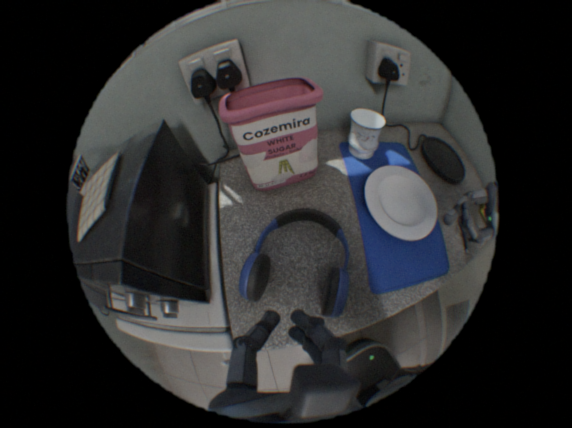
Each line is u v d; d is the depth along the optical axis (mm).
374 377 549
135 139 281
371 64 309
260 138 285
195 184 424
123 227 170
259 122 260
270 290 307
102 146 327
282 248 343
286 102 236
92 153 318
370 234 330
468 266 479
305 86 288
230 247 357
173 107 346
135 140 279
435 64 258
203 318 339
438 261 274
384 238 322
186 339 315
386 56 267
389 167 356
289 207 385
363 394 463
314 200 386
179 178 347
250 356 106
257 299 262
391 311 254
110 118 275
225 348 305
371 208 315
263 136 283
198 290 314
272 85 292
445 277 254
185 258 305
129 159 245
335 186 397
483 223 275
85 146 273
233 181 440
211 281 383
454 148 421
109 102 232
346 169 413
